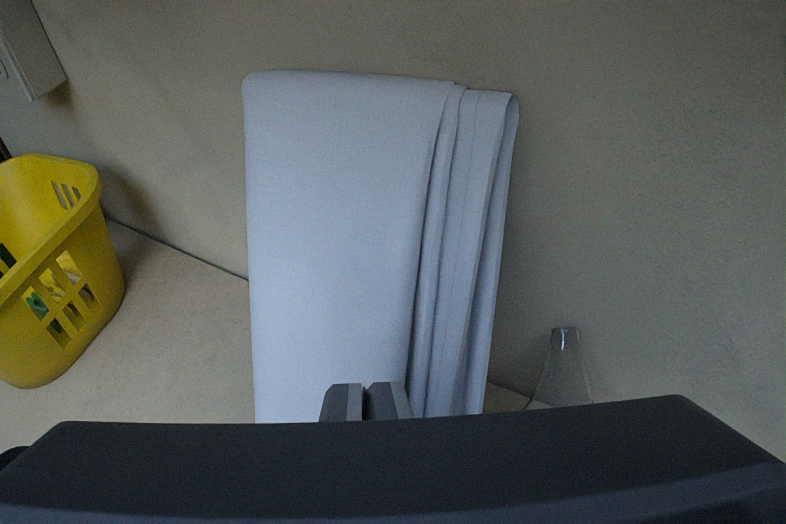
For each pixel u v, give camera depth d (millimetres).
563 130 206
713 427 58
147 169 432
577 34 175
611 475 50
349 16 221
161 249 506
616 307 258
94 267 408
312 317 268
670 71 165
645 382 284
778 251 185
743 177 175
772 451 263
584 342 290
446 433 63
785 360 217
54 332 442
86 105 414
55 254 363
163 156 400
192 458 56
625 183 207
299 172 243
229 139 336
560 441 59
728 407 260
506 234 265
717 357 241
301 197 248
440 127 207
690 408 65
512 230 261
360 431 64
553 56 186
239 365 398
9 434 373
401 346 246
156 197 461
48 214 486
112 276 437
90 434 61
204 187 399
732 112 161
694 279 219
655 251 221
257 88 240
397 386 125
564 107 199
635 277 238
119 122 402
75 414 381
